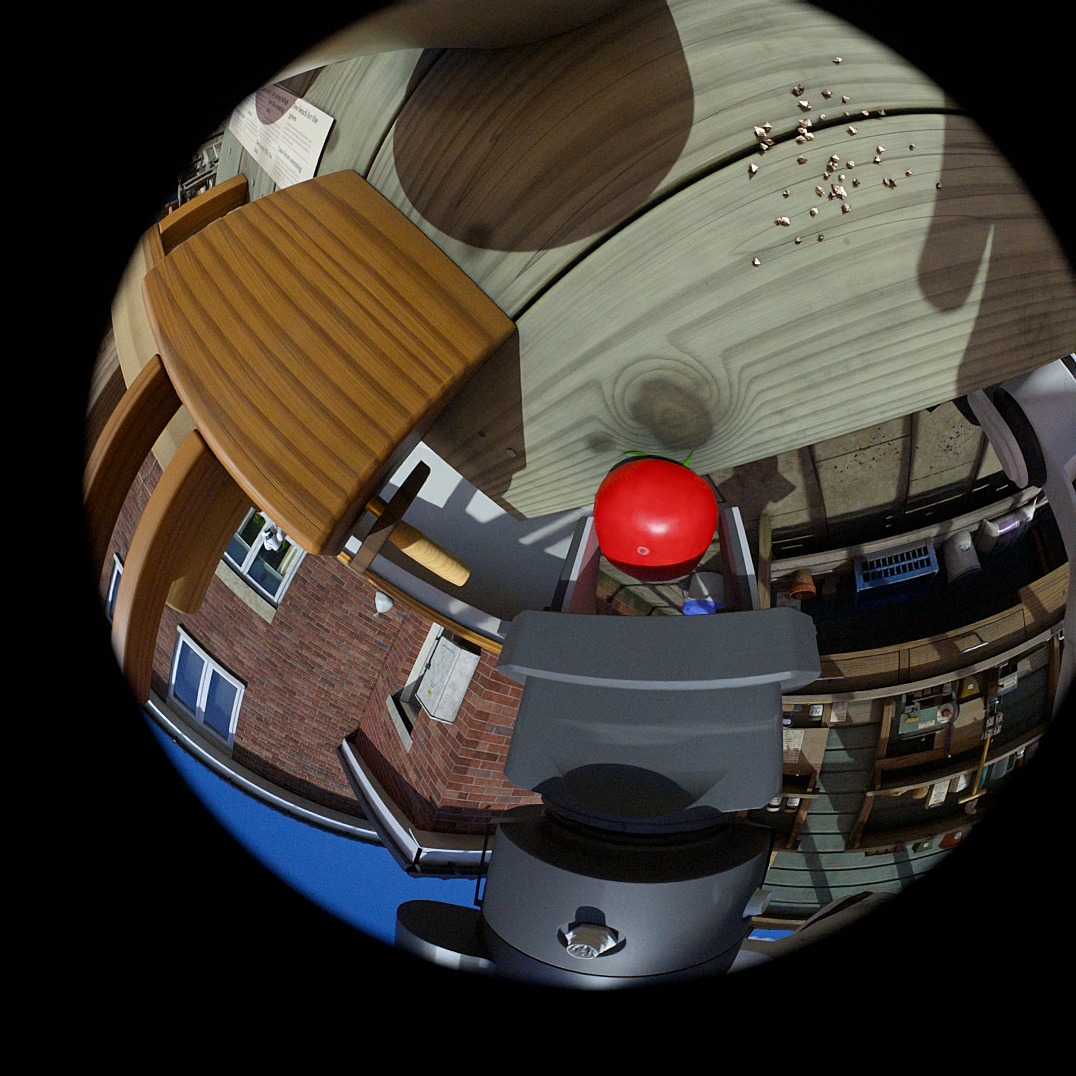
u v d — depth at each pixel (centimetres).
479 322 10.9
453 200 8.1
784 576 125.3
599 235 8.8
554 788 5.1
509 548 110.4
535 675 8.1
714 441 14.6
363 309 7.1
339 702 202.6
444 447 23.1
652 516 11.9
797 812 52.5
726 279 8.7
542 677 8.1
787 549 146.1
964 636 33.8
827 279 7.1
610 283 10.2
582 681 7.7
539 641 8.9
